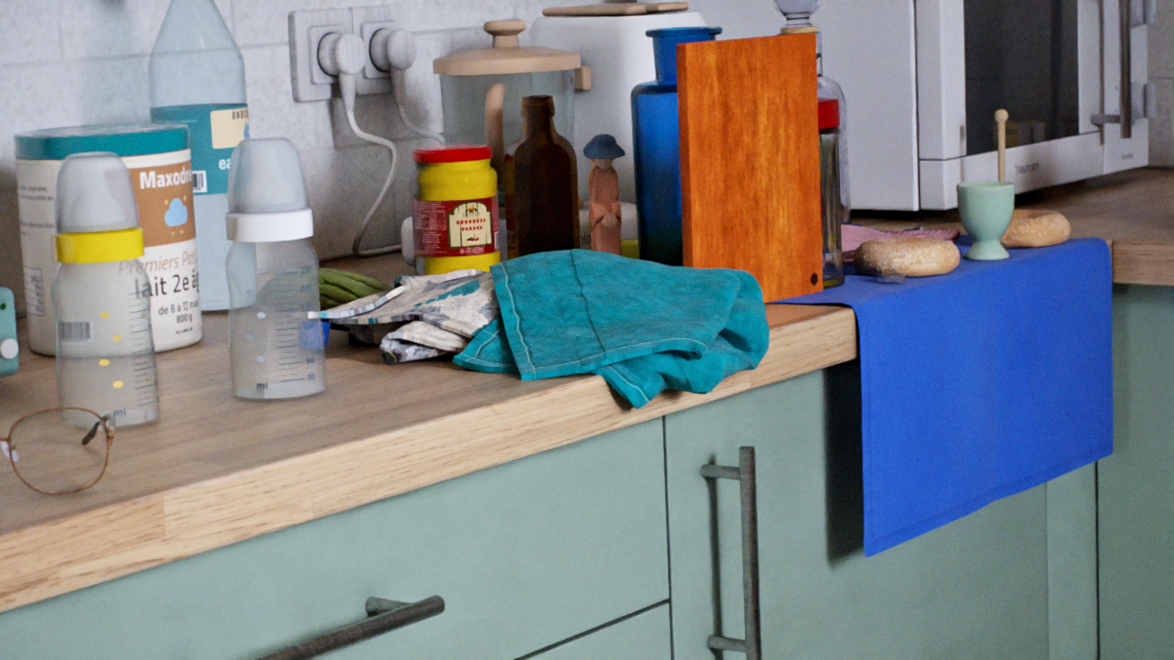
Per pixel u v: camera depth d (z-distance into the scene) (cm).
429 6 248.5
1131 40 277.7
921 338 203.0
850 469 204.3
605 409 170.7
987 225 218.1
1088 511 239.5
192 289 190.2
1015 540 227.9
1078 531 238.0
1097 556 241.6
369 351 184.2
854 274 214.0
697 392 173.8
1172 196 264.1
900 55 247.3
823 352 192.5
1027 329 217.4
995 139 255.8
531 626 172.0
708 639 189.0
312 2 235.3
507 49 222.2
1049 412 221.5
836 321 193.7
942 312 205.5
